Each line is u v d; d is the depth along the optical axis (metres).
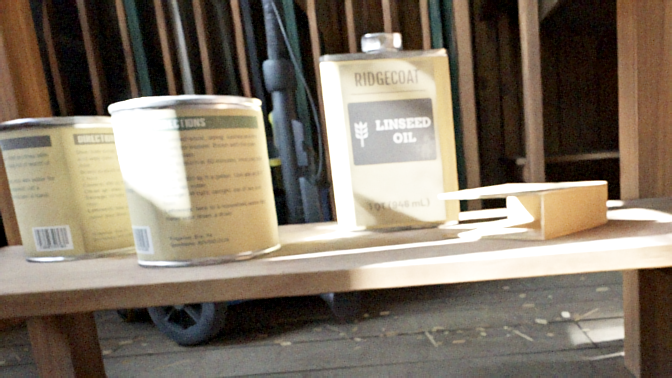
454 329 1.151
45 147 0.555
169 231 0.487
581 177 2.784
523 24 1.842
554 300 1.317
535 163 1.907
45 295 0.433
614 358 0.935
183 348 1.157
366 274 0.438
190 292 0.436
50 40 1.831
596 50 2.674
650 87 0.756
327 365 1.001
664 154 0.774
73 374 0.805
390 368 0.963
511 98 2.500
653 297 0.811
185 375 1.003
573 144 2.753
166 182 0.478
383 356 1.026
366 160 0.608
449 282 0.442
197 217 0.486
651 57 0.749
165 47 1.847
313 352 1.076
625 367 0.894
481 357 0.990
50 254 0.576
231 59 2.326
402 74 0.596
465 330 1.141
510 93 2.496
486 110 2.709
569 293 1.369
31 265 0.570
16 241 0.767
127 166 0.489
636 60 0.749
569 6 1.881
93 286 0.435
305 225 0.756
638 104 0.760
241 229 0.503
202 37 1.845
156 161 0.475
